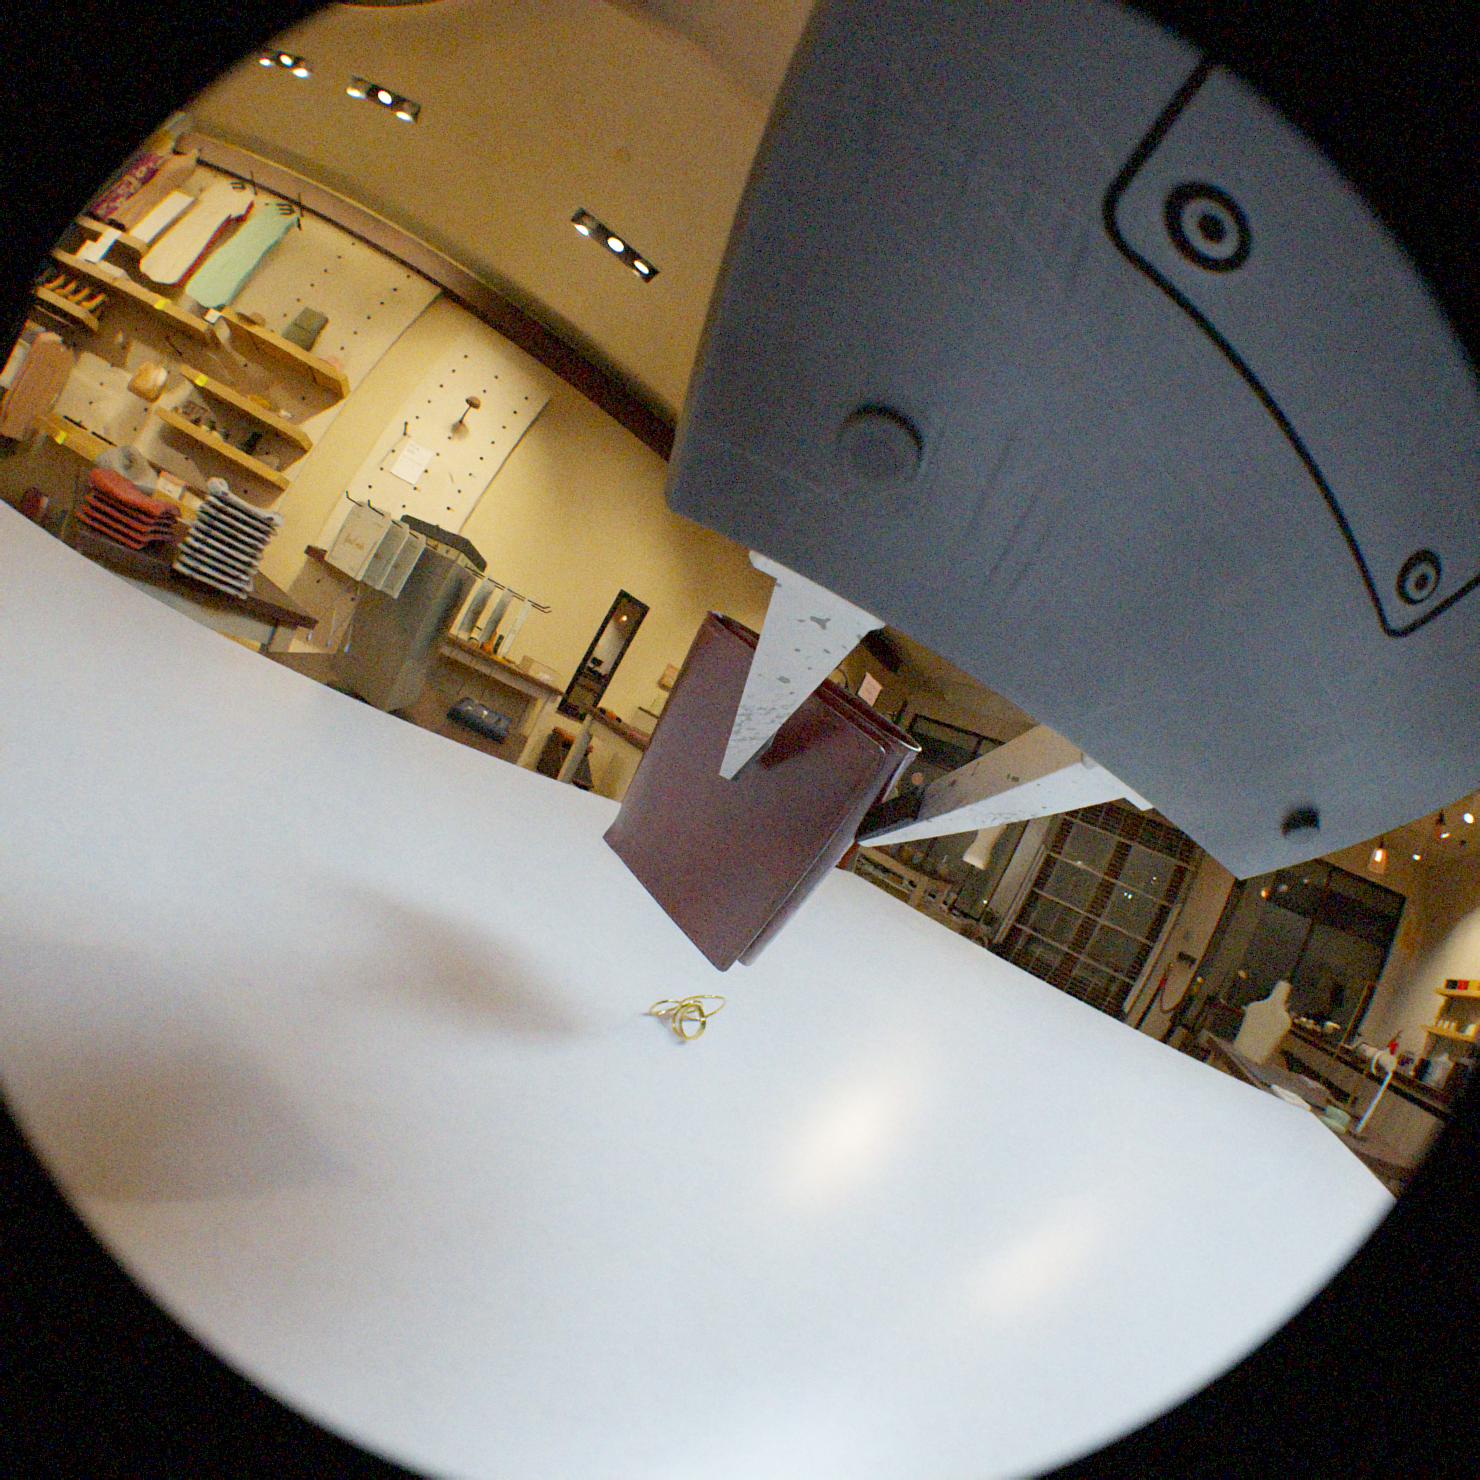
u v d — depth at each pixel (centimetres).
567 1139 12.7
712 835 16.3
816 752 13.6
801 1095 21.4
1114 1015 387.0
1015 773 8.8
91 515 33.0
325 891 17.6
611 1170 12.1
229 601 74.1
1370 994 149.1
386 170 113.3
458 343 257.3
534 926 27.0
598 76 69.9
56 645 10.4
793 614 7.3
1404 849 166.1
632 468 386.1
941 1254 10.7
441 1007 16.0
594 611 406.0
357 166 103.7
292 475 219.3
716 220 146.1
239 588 72.0
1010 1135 21.5
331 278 174.1
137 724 14.5
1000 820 9.9
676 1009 24.5
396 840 26.5
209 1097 5.3
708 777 16.2
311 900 16.3
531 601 71.8
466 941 21.5
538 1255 7.3
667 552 432.1
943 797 11.2
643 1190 11.6
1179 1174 15.6
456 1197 8.0
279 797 21.2
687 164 116.3
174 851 11.5
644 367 285.3
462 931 22.2
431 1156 9.0
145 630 21.9
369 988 14.2
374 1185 6.8
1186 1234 8.7
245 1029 8.3
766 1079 22.0
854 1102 22.2
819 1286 8.8
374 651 63.0
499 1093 13.3
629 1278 7.6
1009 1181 16.4
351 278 183.9
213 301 111.2
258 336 145.7
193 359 131.6
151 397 111.9
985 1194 15.1
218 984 8.8
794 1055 25.6
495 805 43.3
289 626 97.5
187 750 17.2
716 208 138.9
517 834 39.7
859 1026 33.2
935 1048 33.3
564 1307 5.8
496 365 281.5
